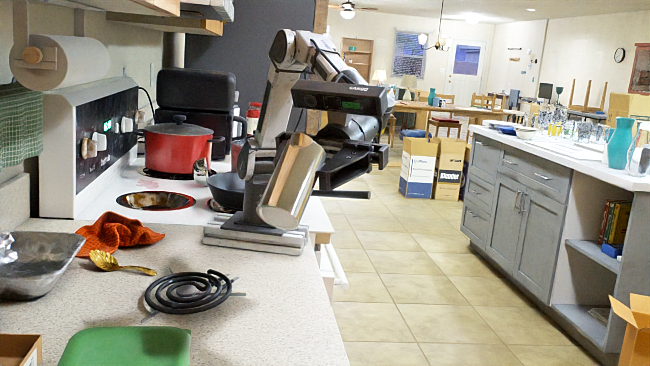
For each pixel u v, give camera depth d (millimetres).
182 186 1688
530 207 3384
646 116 5357
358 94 719
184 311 866
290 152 657
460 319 3138
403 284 3559
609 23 10423
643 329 2165
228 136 2082
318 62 947
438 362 2663
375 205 5426
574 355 2847
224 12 1459
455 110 8000
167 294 911
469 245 4461
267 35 3253
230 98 2060
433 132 11708
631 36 9801
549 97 11930
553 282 3108
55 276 895
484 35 15299
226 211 1587
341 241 4280
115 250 1107
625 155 2724
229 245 1207
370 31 14906
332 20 14728
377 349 2732
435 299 3375
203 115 2055
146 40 2708
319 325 896
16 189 1195
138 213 1390
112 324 842
